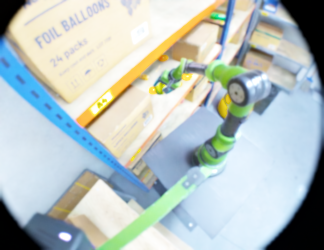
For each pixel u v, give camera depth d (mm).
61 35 282
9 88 539
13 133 630
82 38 321
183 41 938
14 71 206
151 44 487
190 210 655
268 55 1956
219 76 382
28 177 799
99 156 511
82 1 278
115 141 643
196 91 1321
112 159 594
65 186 1118
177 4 654
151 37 511
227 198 660
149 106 741
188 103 1418
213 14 1248
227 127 439
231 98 355
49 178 944
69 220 590
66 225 176
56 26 265
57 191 1065
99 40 359
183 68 575
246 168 719
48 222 175
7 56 186
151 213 279
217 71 388
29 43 241
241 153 763
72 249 149
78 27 301
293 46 1738
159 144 847
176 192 295
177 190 297
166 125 1318
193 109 1375
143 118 750
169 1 685
